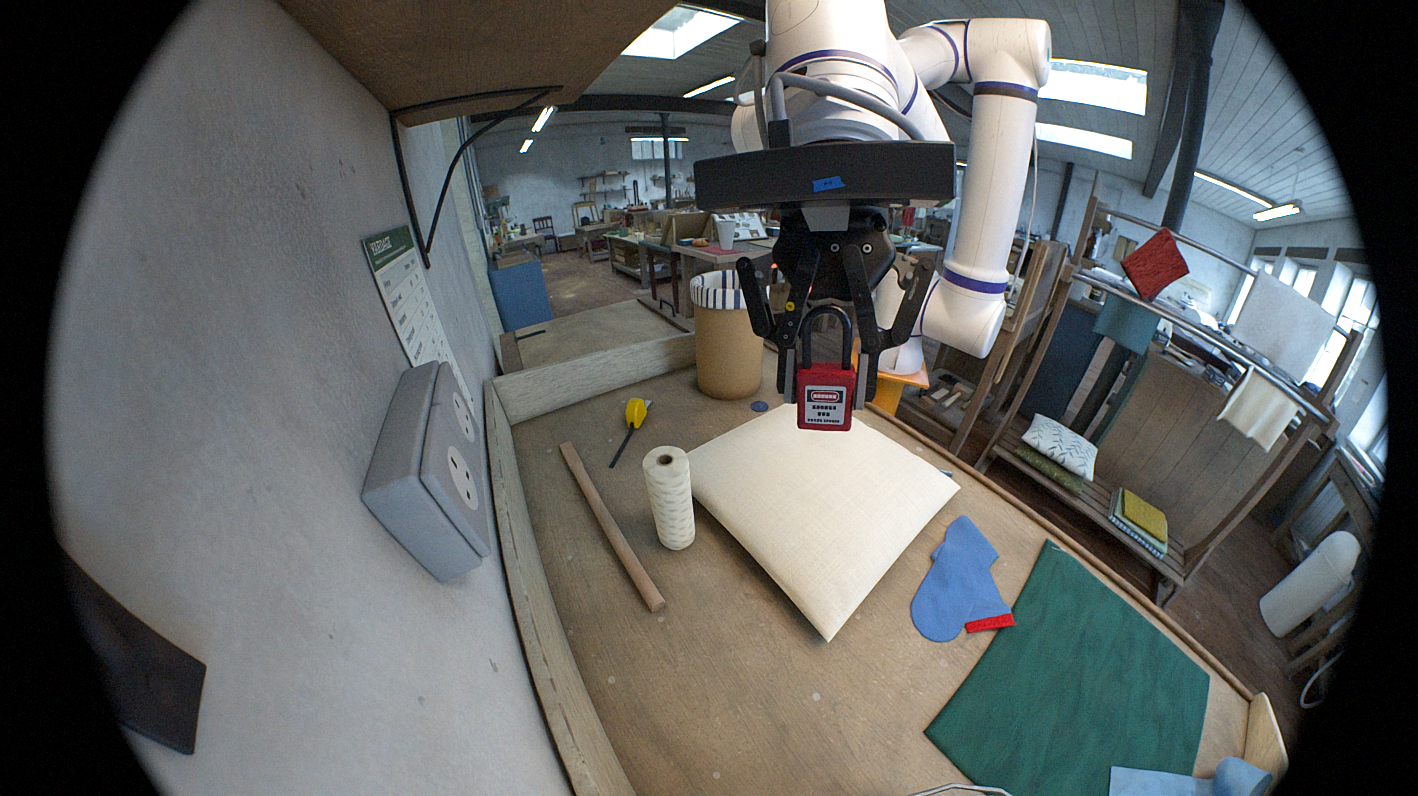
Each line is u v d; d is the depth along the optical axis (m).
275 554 0.067
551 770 0.180
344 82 0.142
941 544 0.470
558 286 4.751
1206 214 2.585
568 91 0.407
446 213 0.701
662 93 4.727
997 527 0.492
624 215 5.858
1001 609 0.369
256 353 0.079
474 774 0.107
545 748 0.197
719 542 0.509
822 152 0.128
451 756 0.102
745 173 0.145
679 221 2.554
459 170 1.468
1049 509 1.386
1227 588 0.696
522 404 0.737
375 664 0.094
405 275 0.303
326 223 0.143
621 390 0.857
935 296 0.734
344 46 0.108
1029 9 1.047
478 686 0.167
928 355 2.771
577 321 1.224
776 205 0.156
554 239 7.291
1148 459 1.070
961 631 0.366
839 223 0.177
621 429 0.732
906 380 0.877
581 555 0.488
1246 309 0.429
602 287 4.516
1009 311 1.223
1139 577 0.965
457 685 0.146
